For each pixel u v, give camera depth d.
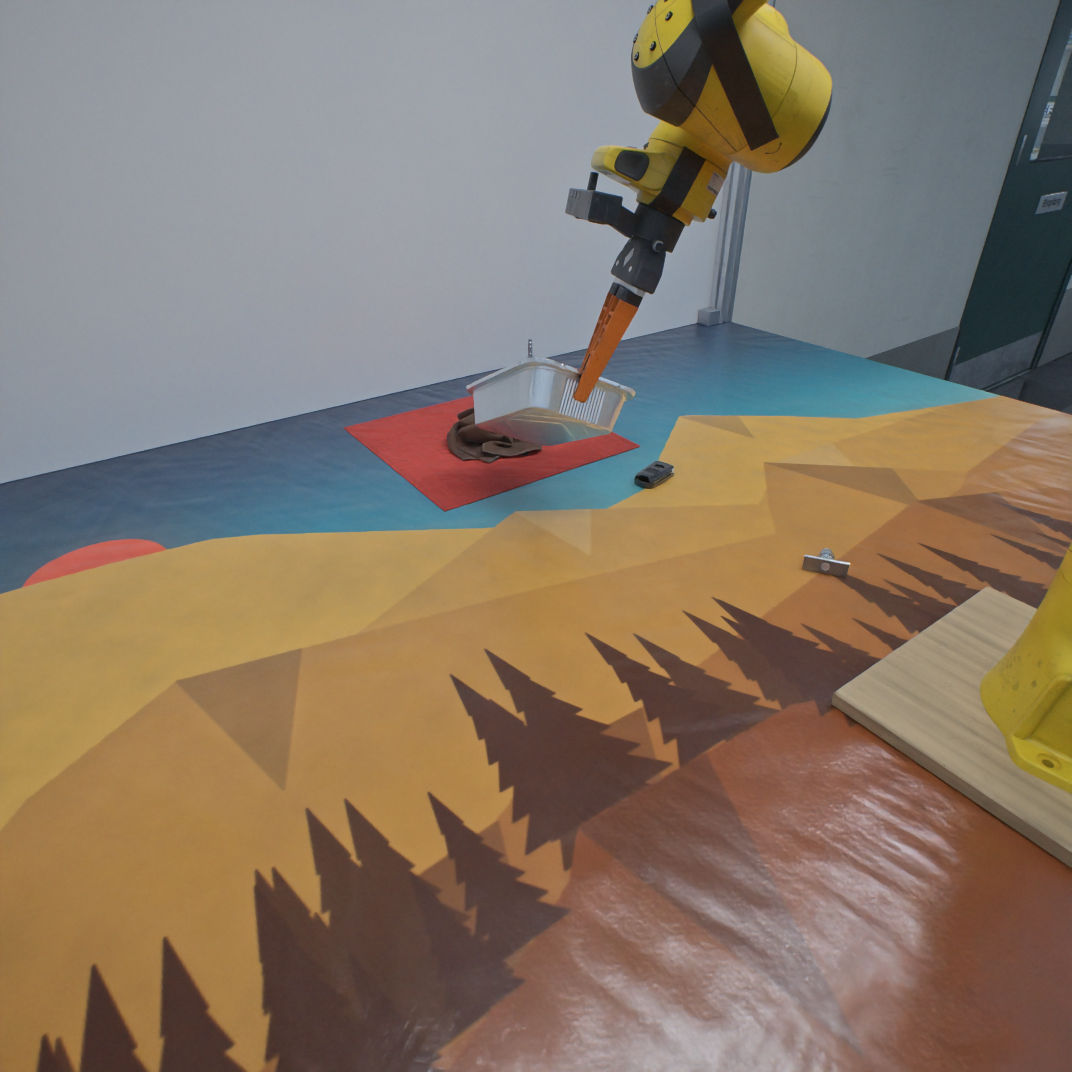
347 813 0.552
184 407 1.150
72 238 0.970
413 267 1.274
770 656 0.703
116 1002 0.437
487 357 1.450
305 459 1.108
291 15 1.006
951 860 0.512
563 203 1.398
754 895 0.491
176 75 0.960
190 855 0.522
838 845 0.524
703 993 0.438
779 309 2.148
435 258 1.291
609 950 0.460
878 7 1.852
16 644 0.731
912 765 0.586
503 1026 0.423
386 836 0.534
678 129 0.662
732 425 1.208
